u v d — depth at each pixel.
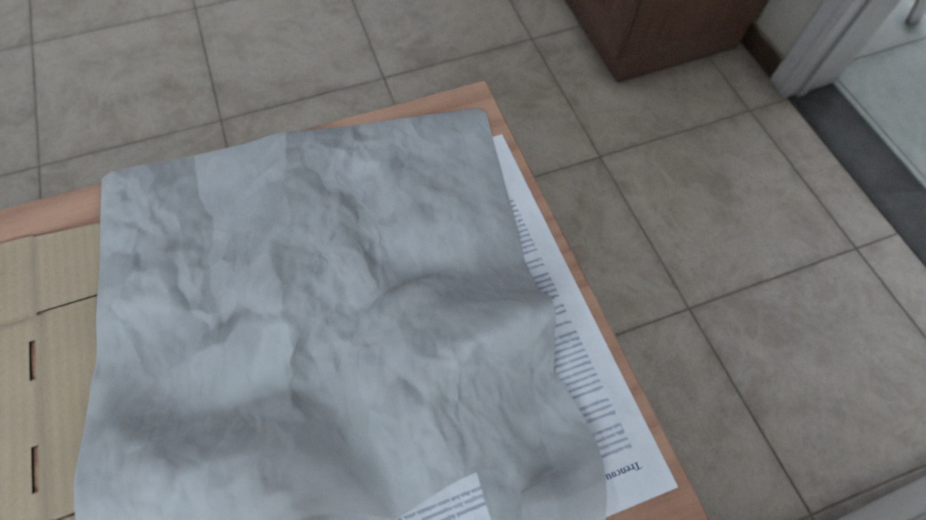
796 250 1.356
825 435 1.165
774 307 1.290
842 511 1.102
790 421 1.176
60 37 1.647
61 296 0.464
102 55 1.615
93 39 1.643
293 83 1.578
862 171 1.461
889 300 1.301
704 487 1.117
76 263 0.478
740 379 1.215
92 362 0.440
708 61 1.630
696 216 1.396
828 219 1.396
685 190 1.430
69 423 0.419
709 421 1.174
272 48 1.636
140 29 1.663
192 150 1.471
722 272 1.328
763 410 1.186
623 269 1.329
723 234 1.374
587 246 1.356
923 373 1.225
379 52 1.634
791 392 1.204
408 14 1.705
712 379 1.214
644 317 1.276
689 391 1.202
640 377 1.214
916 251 1.358
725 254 1.350
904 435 1.167
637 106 1.552
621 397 0.434
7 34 1.646
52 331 0.451
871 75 1.609
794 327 1.269
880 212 1.408
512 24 1.690
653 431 0.423
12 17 1.677
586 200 1.415
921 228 1.386
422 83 1.583
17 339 0.448
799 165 1.468
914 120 1.537
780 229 1.382
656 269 1.330
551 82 1.589
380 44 1.648
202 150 1.472
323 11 1.706
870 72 1.614
